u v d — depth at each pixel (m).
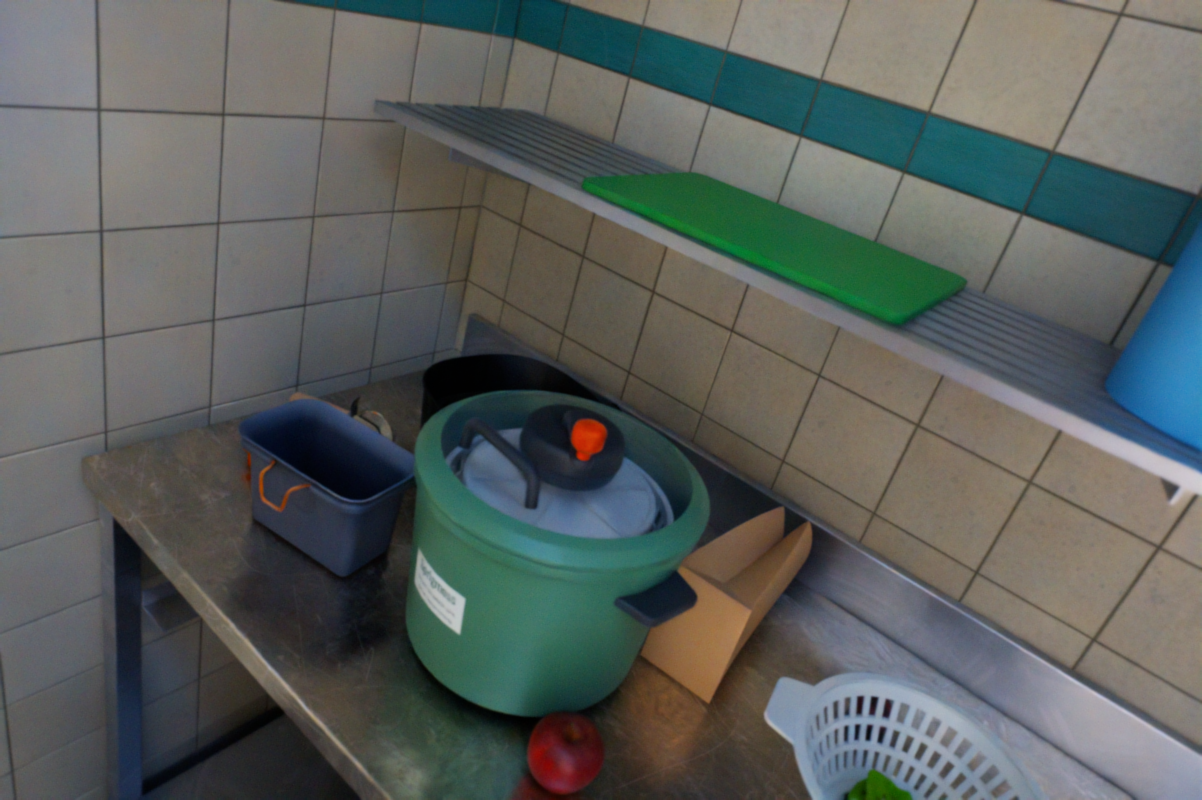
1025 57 0.913
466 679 0.835
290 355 1.311
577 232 1.365
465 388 1.337
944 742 0.992
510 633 0.786
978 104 0.953
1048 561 1.014
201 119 1.024
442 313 1.546
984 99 0.948
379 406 1.361
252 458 0.991
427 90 1.273
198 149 1.039
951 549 1.087
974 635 1.070
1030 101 0.919
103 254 1.010
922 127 0.998
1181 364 0.668
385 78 1.204
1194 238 0.686
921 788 0.877
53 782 1.346
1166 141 0.851
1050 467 0.989
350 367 1.426
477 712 0.866
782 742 0.931
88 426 1.100
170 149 1.011
